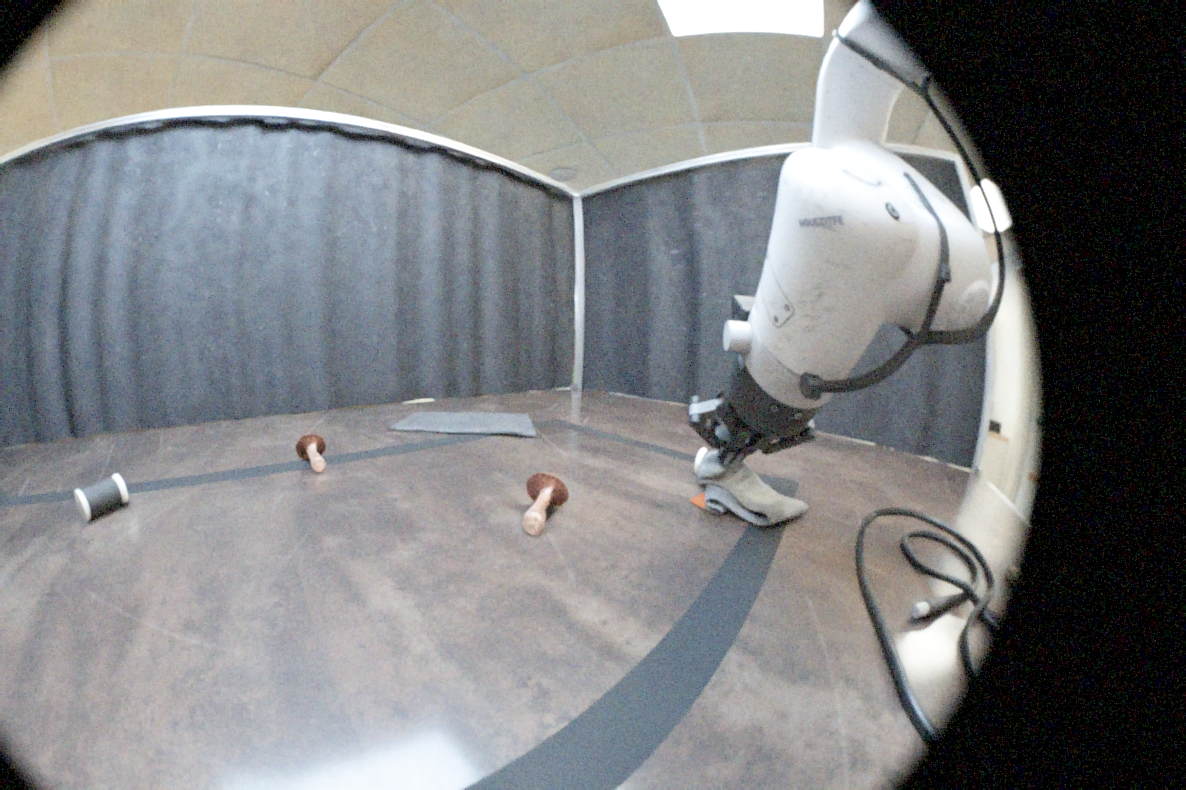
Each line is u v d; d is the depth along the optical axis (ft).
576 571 0.624
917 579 0.218
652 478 1.089
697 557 0.612
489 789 0.211
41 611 0.216
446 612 0.521
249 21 1.422
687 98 2.727
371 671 0.383
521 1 1.699
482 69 2.974
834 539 0.517
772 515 0.655
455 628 0.483
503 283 2.928
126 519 0.637
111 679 0.204
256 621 0.440
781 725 0.174
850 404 1.387
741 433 0.694
